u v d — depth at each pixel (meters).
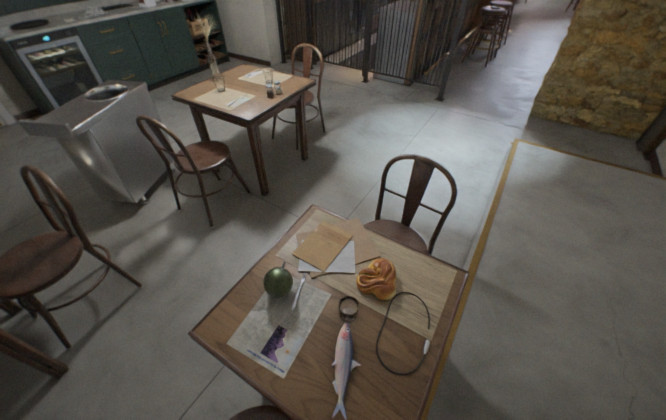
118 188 2.180
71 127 1.734
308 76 2.859
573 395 1.108
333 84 4.222
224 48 4.812
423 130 3.280
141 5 3.731
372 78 4.388
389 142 3.098
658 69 2.727
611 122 3.156
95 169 2.072
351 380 0.811
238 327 0.919
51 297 1.818
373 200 2.453
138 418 1.369
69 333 1.656
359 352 0.865
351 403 0.772
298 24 4.333
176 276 1.927
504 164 2.355
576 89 3.157
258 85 2.301
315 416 0.751
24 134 3.247
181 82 4.313
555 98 3.289
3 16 3.029
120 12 3.484
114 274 1.937
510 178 2.059
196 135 3.217
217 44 4.650
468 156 2.915
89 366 1.532
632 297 1.399
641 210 1.825
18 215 2.335
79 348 1.597
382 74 4.073
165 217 2.316
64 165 2.824
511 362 1.192
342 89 4.093
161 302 1.793
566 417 1.058
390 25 3.839
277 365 0.839
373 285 0.983
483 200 2.451
